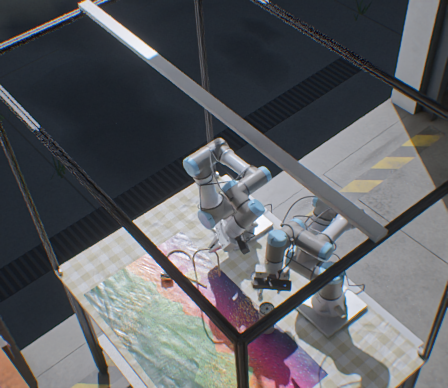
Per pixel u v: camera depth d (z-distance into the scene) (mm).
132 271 2656
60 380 3281
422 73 4122
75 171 1599
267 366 2355
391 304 3451
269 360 2369
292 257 2193
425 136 4233
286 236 2146
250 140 1613
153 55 1854
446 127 4275
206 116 2724
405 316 3401
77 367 3321
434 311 3411
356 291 2540
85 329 2971
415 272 3571
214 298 2551
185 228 2785
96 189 1563
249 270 2627
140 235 1465
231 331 1296
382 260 3633
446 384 3156
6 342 2573
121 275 2647
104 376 3280
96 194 1547
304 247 2173
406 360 2342
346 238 3744
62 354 3373
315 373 2328
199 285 2594
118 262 2690
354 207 1456
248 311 2505
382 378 2304
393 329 2423
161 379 2346
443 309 2094
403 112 4390
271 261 2181
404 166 4076
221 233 2383
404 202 3891
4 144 2145
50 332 3460
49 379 3288
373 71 1785
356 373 2321
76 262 2703
